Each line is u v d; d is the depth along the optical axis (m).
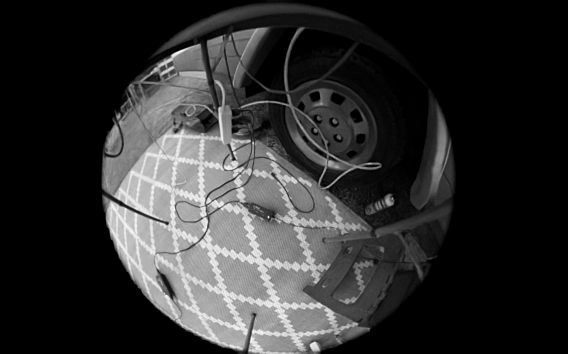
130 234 0.401
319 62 0.265
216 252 0.498
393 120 0.237
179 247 0.472
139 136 0.844
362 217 0.618
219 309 0.340
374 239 0.348
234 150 0.774
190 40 0.150
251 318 0.308
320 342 0.228
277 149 0.800
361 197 0.678
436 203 0.169
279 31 0.198
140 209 0.512
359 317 0.128
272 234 0.565
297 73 0.345
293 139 0.646
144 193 0.572
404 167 0.843
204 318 0.283
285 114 0.555
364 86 0.238
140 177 0.623
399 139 0.257
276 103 0.521
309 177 0.721
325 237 0.568
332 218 0.616
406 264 0.163
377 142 0.339
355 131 0.389
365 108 0.298
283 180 0.703
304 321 0.337
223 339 0.214
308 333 0.285
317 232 0.580
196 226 0.543
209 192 0.633
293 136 0.636
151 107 1.232
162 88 1.703
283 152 0.797
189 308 0.295
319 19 0.063
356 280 0.446
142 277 0.281
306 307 0.385
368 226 0.595
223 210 0.600
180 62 0.570
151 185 0.609
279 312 0.370
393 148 0.290
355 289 0.418
